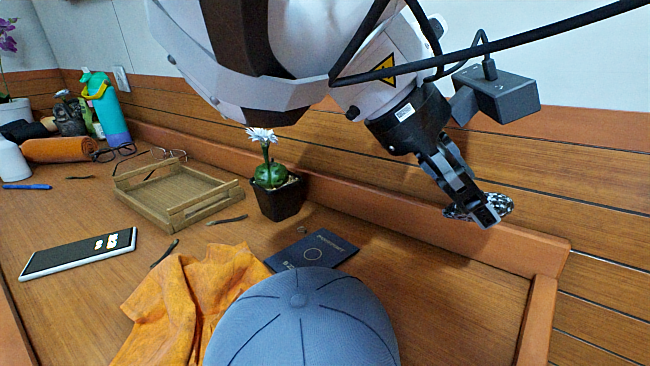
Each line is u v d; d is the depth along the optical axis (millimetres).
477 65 319
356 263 454
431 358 317
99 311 392
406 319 361
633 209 328
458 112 285
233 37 103
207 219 586
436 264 445
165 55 808
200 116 816
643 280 346
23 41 1352
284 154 658
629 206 329
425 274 427
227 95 140
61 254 488
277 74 136
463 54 128
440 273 428
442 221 455
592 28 295
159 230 558
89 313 390
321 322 236
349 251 472
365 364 227
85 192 720
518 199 396
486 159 402
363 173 541
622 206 332
